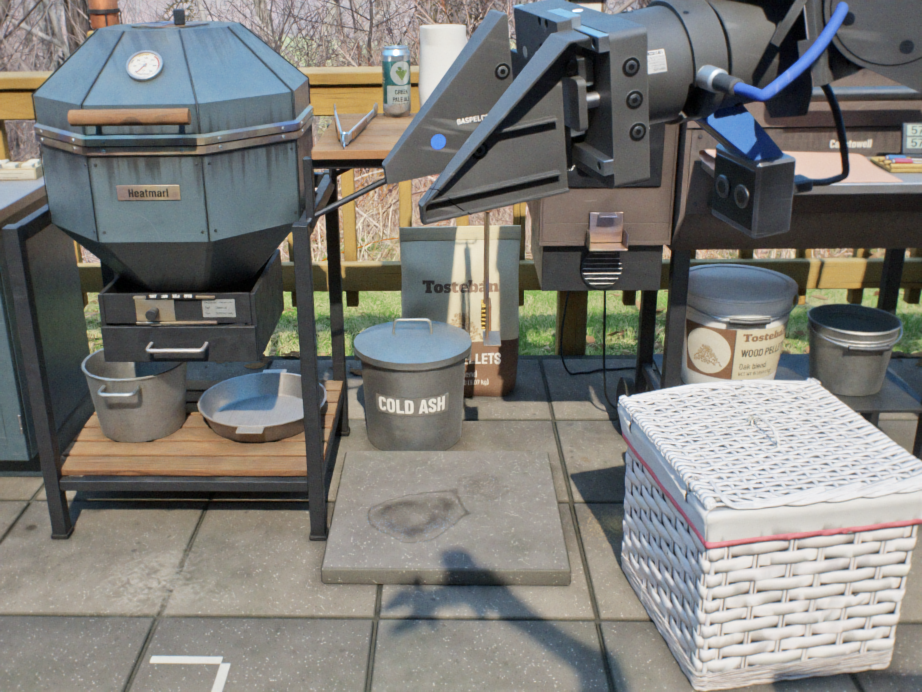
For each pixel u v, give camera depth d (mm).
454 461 2422
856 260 2990
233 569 2083
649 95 463
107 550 2156
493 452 2461
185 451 2236
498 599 1969
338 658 1813
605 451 2541
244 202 1977
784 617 1684
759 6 473
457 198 451
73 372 2648
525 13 466
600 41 421
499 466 2394
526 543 2081
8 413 2330
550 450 2551
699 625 1668
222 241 1972
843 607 1691
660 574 1838
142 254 1991
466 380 2833
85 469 2170
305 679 1762
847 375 2302
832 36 434
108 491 2396
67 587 2032
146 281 2085
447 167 445
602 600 1961
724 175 536
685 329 2345
